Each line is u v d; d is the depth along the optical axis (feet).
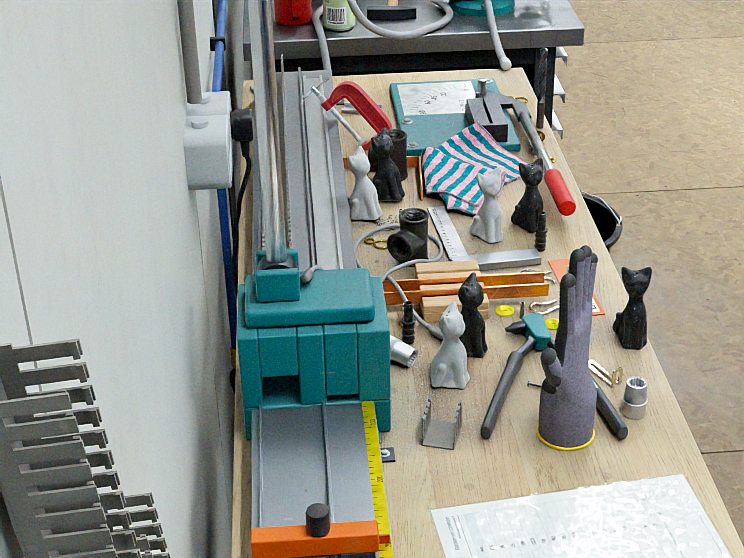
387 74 8.084
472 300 5.253
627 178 12.813
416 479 4.761
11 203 1.984
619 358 5.399
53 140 2.362
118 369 3.023
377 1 8.968
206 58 6.876
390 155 6.741
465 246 6.224
